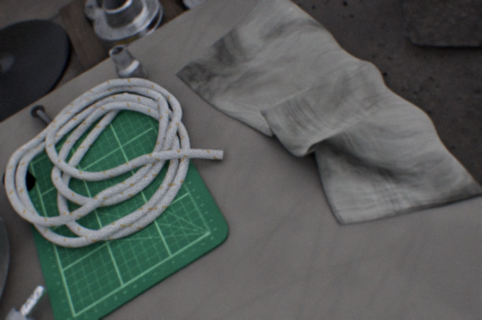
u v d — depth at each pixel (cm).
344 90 46.5
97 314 42.9
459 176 39.7
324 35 51.6
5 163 57.0
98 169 51.8
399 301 36.5
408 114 42.9
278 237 42.0
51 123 56.9
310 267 39.8
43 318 44.6
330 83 46.0
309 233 41.4
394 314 36.1
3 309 46.4
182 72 56.1
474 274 35.9
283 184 44.6
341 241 40.2
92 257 46.2
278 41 53.2
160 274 43.2
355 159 43.1
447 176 40.0
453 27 109.7
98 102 55.5
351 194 41.9
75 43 146.1
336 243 40.2
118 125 54.4
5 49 167.6
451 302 35.4
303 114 46.2
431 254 37.6
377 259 38.6
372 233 39.8
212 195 46.2
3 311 46.3
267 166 46.1
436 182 40.1
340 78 46.2
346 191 42.2
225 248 43.0
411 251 38.1
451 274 36.4
